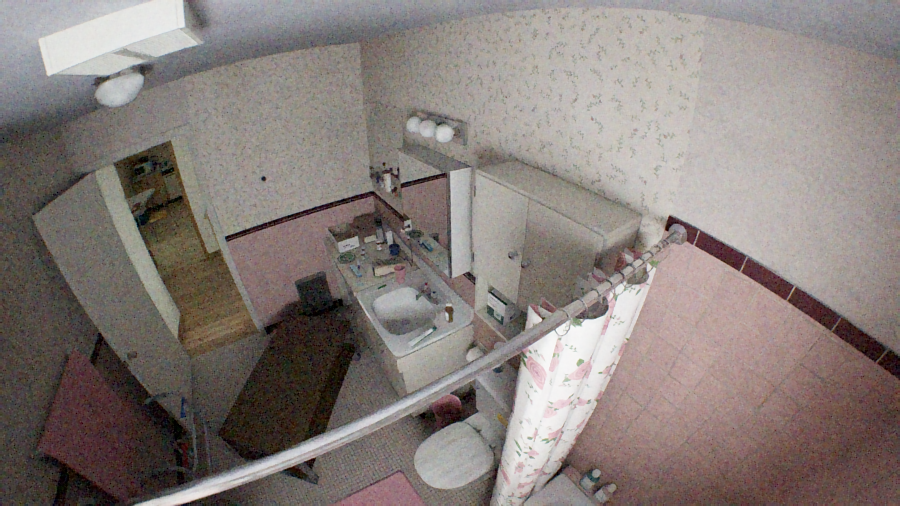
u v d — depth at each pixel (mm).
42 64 236
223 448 1836
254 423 1665
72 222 1073
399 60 1757
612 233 791
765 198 539
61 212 969
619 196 920
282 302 2856
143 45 315
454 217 1601
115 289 1472
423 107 1711
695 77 587
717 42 499
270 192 2365
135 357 1421
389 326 2116
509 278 1193
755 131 511
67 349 909
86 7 176
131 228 2148
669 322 873
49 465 519
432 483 1480
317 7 692
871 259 328
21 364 571
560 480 1492
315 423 1997
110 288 1407
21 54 169
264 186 2313
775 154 486
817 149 392
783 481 531
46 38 175
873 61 225
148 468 1198
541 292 1063
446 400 2191
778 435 562
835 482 338
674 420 917
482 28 1125
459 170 1486
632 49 696
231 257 2368
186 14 325
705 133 625
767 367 597
